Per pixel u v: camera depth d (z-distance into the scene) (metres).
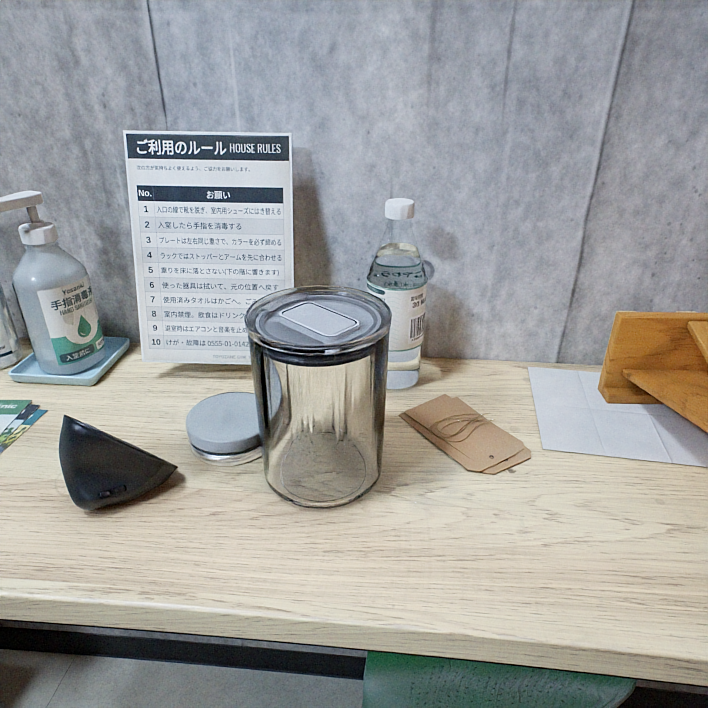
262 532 0.483
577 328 0.713
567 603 0.424
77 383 0.683
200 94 0.626
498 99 0.599
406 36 0.580
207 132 0.619
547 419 0.624
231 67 0.610
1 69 0.636
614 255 0.665
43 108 0.651
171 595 0.430
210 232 0.643
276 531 0.484
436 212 0.661
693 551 0.468
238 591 0.433
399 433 0.604
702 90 0.579
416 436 0.599
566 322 0.710
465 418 0.623
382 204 0.663
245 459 0.559
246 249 0.646
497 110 0.604
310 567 0.452
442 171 0.639
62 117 0.653
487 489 0.529
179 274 0.656
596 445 0.584
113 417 0.630
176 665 1.120
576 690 0.506
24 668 1.119
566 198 0.640
